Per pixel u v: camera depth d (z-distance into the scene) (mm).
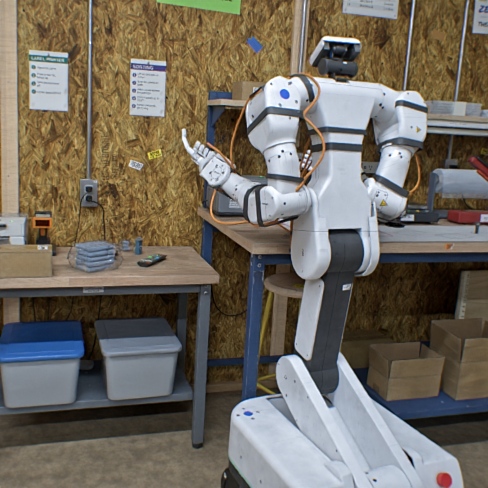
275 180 1567
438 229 2361
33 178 2450
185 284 2201
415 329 3128
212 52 2558
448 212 2585
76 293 2094
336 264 1694
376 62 2780
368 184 1744
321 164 1710
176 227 2660
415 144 1737
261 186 1621
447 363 2445
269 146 1561
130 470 2171
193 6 2497
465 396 2405
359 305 3004
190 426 2509
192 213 2668
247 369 1998
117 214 2575
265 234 2044
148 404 2681
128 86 2487
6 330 2320
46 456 2229
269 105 1539
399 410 2283
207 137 2538
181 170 2617
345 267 1716
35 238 2498
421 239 2114
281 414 1865
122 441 2362
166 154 2585
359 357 2655
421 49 2832
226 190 1784
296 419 1798
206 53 2551
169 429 2474
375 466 1703
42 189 2468
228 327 2824
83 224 2542
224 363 2755
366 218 1737
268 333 2890
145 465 2208
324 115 1654
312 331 1778
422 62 2846
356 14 2707
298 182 1590
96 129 2483
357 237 1729
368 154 2858
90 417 2536
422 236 2178
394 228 2324
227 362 2758
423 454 1679
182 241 2680
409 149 1746
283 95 1562
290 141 1566
